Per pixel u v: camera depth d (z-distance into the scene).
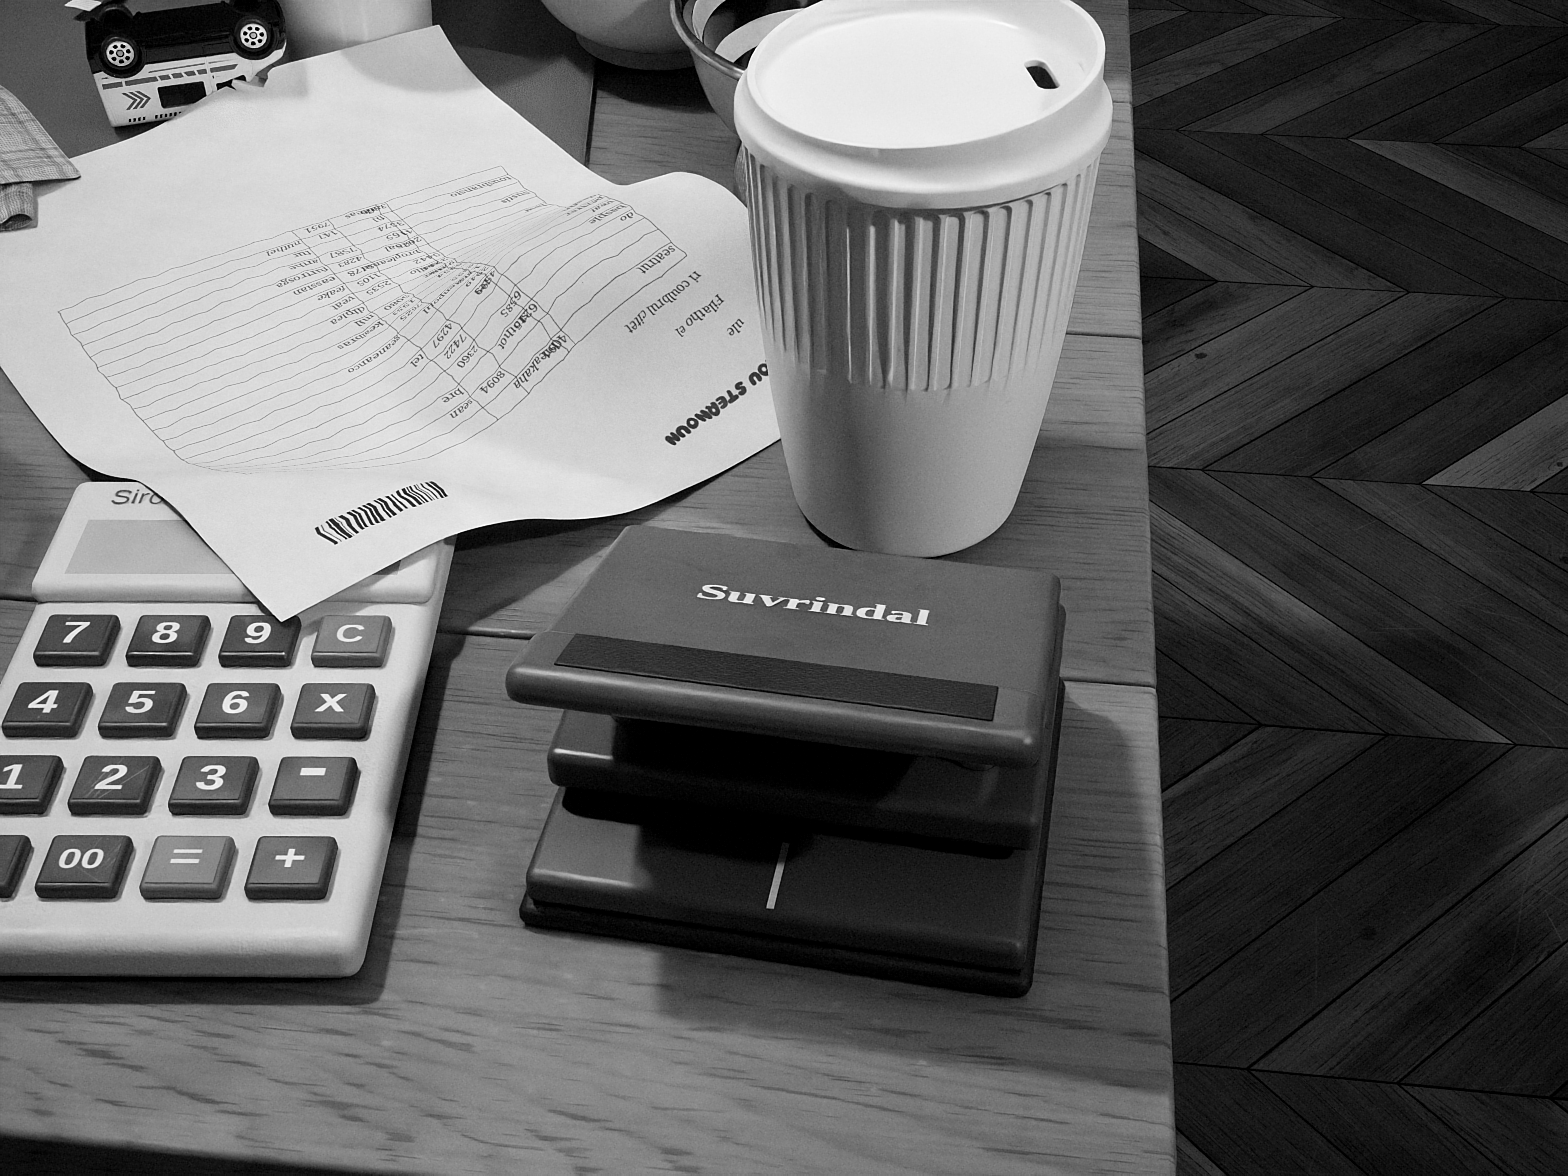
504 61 0.748
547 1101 0.398
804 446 0.507
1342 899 1.393
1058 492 0.549
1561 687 1.557
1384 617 1.621
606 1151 0.389
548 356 0.576
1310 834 1.440
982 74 0.468
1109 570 0.524
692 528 0.538
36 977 0.422
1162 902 0.437
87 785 0.438
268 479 0.522
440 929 0.432
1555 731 1.519
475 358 0.583
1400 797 1.467
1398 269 2.033
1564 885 1.401
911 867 0.424
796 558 0.454
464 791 0.463
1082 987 0.419
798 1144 0.390
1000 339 0.468
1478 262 2.042
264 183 0.676
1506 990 1.332
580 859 0.426
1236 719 1.531
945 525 0.513
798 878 0.422
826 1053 0.406
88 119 0.714
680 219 0.589
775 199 0.457
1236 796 1.470
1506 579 1.657
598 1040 0.409
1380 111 2.298
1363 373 1.889
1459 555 1.681
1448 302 1.984
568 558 0.529
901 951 0.415
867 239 0.445
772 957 0.421
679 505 0.546
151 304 0.620
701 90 0.736
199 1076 0.403
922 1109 0.396
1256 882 1.405
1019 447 0.506
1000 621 0.425
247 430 0.572
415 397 0.582
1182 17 2.495
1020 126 0.430
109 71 0.686
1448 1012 1.318
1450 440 1.807
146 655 0.471
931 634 0.416
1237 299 1.992
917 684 0.382
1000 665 0.402
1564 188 2.159
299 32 0.723
